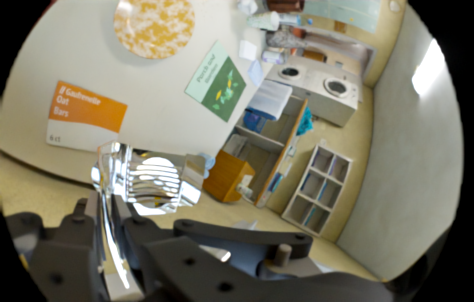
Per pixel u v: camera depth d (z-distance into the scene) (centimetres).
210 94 41.6
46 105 7.1
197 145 48.6
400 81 70.7
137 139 28.4
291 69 204.6
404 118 70.6
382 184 98.9
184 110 36.9
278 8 33.5
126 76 19.5
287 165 192.8
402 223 40.2
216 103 46.0
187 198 18.5
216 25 28.7
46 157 9.3
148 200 39.6
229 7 27.0
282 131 235.1
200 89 37.3
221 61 37.8
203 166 18.8
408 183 50.4
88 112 15.6
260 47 50.8
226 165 95.2
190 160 17.6
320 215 170.4
